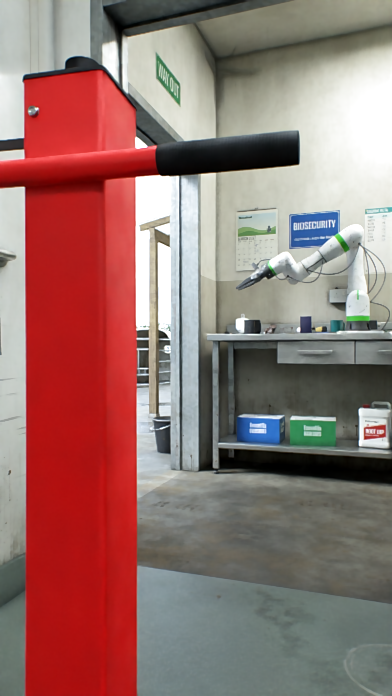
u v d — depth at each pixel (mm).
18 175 364
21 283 1787
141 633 1513
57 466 374
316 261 3277
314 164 3626
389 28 3465
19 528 1778
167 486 3114
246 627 1544
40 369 377
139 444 4482
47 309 375
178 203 3515
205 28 3483
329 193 3593
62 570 373
